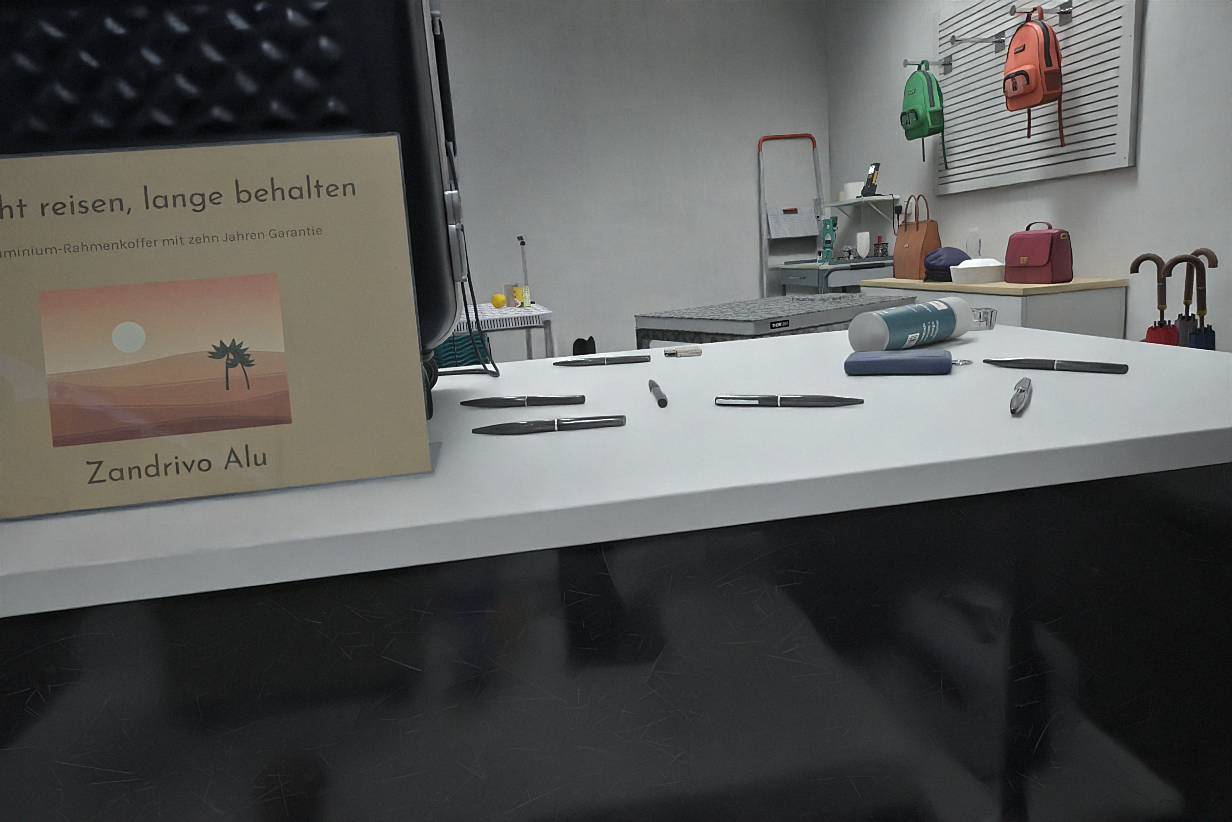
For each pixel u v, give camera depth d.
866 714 0.554
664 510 0.497
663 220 5.234
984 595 0.550
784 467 0.534
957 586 0.546
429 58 0.796
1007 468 0.528
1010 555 0.548
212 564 0.462
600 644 0.514
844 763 0.559
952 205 3.961
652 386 0.836
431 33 0.834
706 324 2.971
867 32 4.629
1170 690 0.590
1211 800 0.616
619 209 5.179
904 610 0.543
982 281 3.209
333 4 0.694
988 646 0.559
